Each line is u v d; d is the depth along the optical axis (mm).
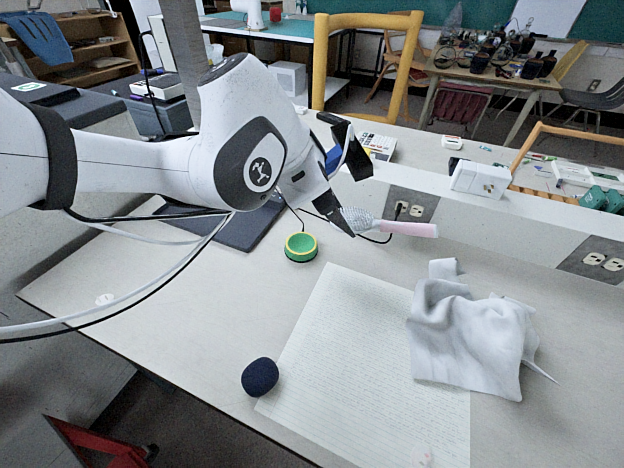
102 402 910
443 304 495
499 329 435
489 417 423
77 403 822
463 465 381
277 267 620
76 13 2910
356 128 1167
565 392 452
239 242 668
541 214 597
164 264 616
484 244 672
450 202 636
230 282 587
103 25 3322
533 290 596
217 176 281
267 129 301
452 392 447
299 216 747
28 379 673
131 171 310
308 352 485
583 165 997
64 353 739
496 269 635
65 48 2694
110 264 611
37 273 623
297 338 503
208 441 989
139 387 1106
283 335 507
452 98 2053
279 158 320
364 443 395
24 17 2449
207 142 288
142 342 489
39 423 539
